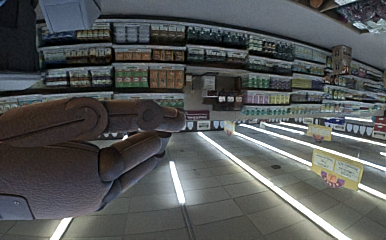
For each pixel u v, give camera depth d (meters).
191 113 3.193
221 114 3.368
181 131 11.241
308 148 7.192
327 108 3.755
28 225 2.258
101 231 2.490
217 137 9.760
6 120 0.053
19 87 1.550
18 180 0.051
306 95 3.467
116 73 2.394
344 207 2.827
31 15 1.255
